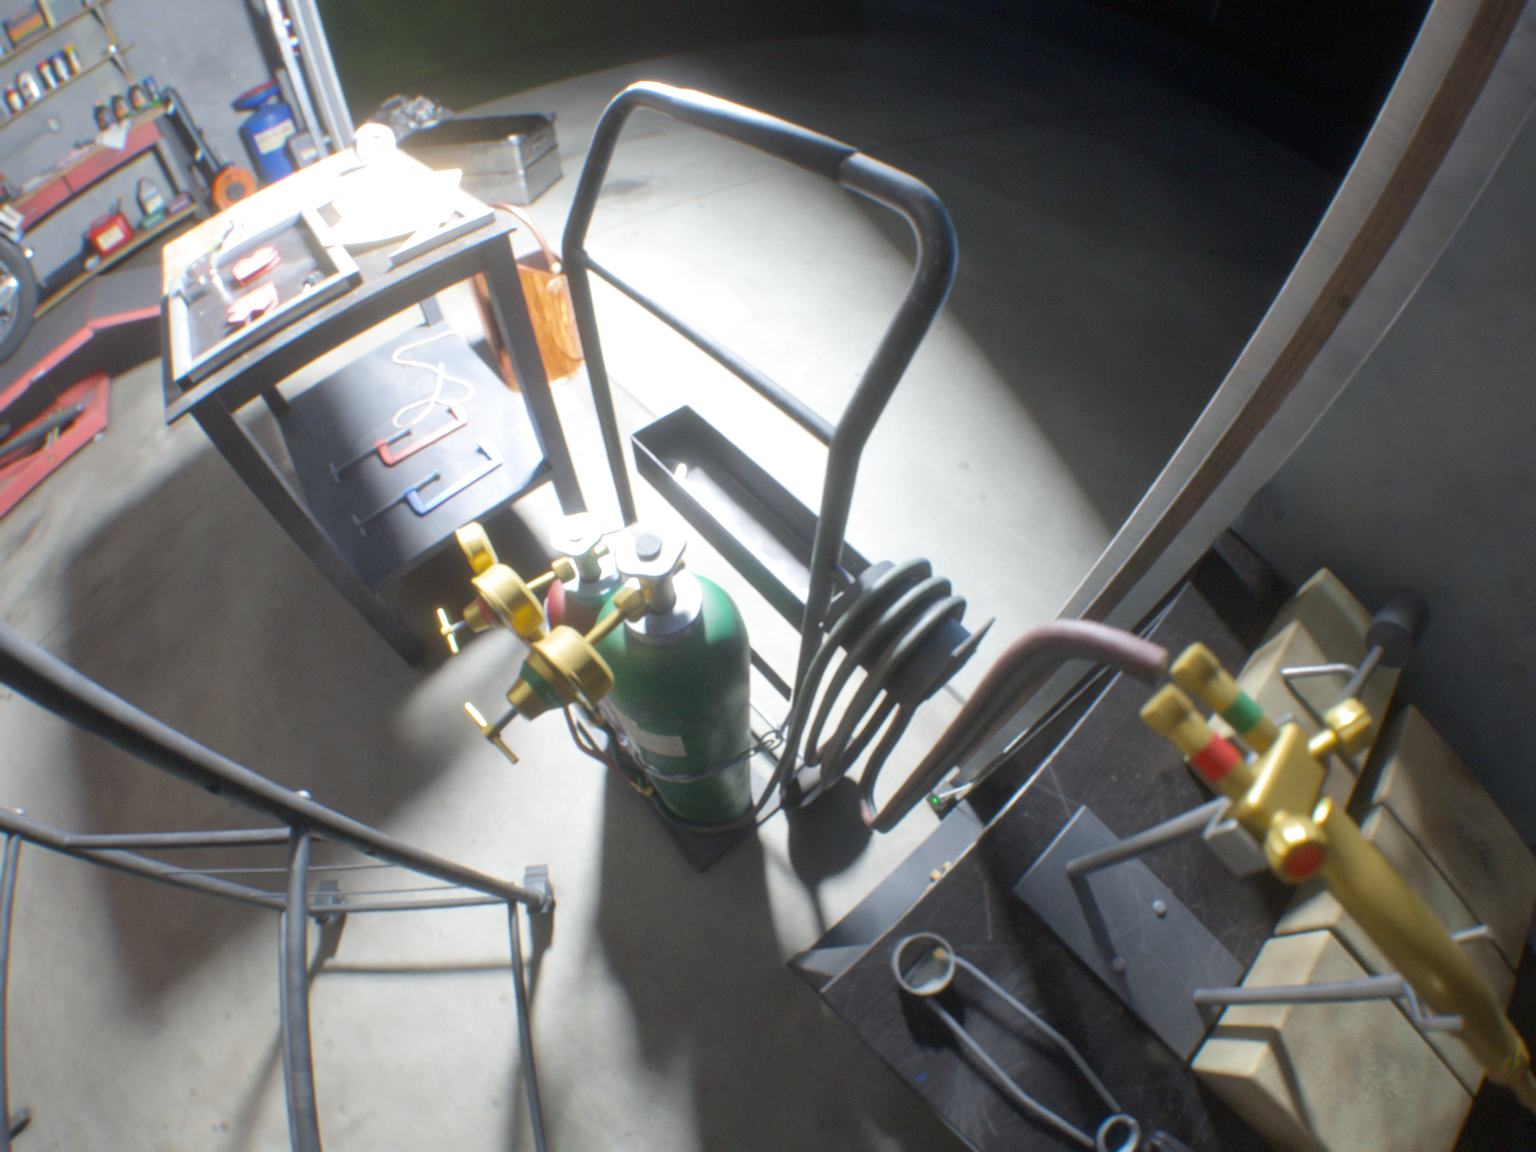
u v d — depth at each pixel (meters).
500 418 1.392
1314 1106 0.241
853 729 0.545
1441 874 0.310
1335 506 0.429
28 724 1.200
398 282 0.766
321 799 1.220
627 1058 1.024
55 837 0.460
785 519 0.842
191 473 1.698
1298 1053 0.259
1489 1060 0.137
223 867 1.112
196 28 2.043
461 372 1.478
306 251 0.836
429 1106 0.934
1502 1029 0.137
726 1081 1.013
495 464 1.303
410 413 1.402
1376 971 0.279
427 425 1.380
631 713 0.671
